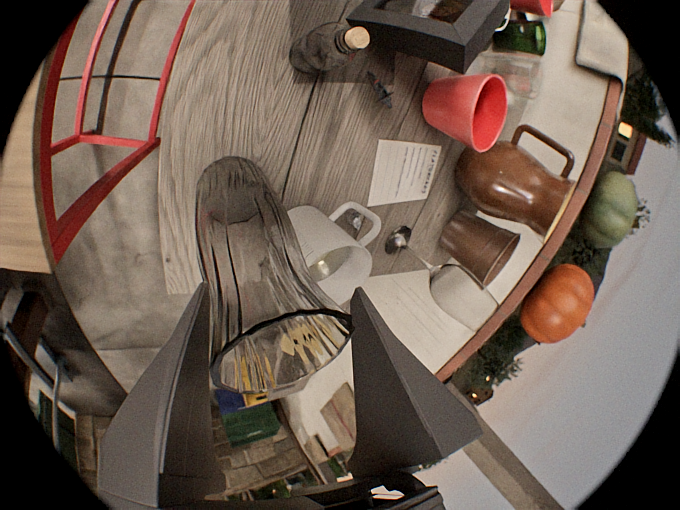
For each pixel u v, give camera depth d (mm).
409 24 131
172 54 413
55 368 563
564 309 385
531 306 477
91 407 954
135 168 622
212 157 193
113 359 942
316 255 199
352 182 302
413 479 54
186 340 58
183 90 143
